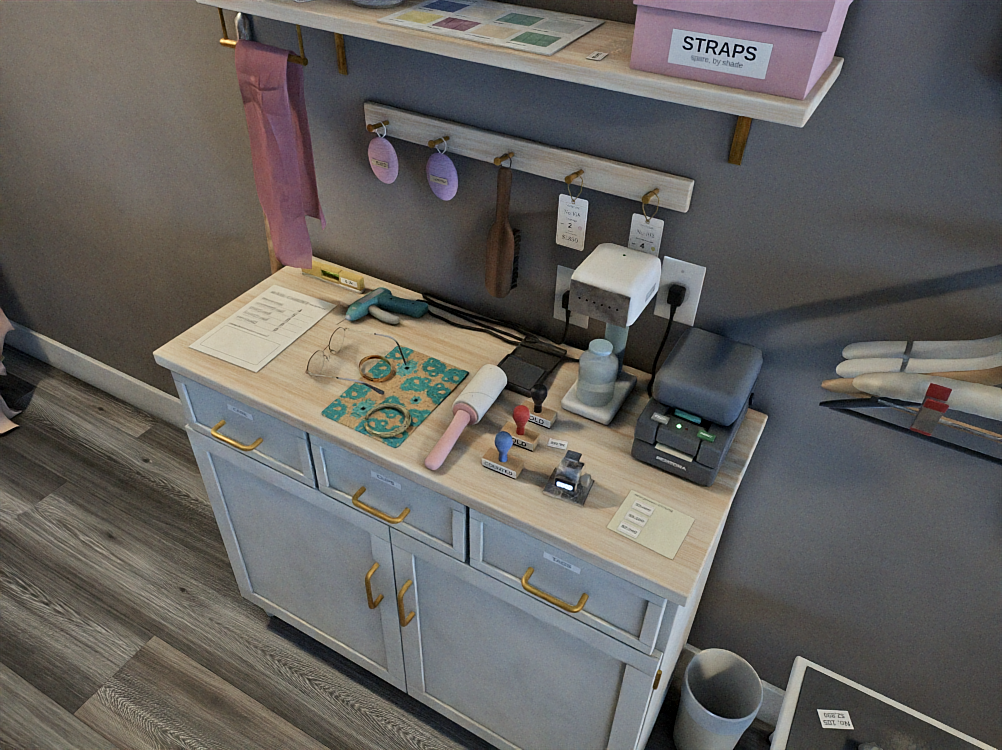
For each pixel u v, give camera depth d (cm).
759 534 144.0
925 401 83.5
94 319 233.7
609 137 114.5
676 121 108.0
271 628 188.8
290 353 136.0
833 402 98.3
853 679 152.9
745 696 160.0
